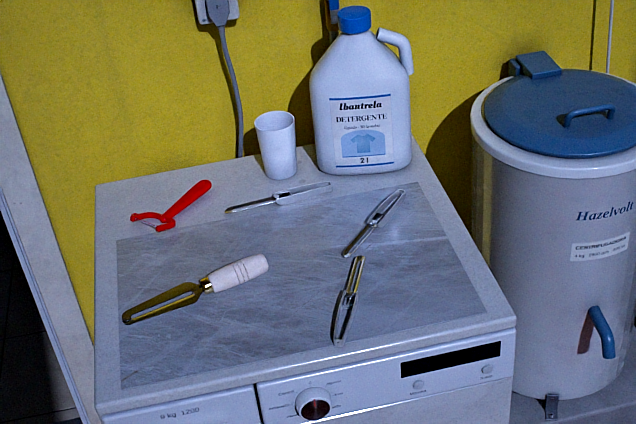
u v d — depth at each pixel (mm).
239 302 1304
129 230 1477
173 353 1231
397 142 1503
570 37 1711
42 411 2302
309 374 1210
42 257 1749
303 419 1258
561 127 1472
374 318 1250
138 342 1255
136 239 1453
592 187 1438
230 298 1313
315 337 1230
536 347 1681
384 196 1484
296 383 1211
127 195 1562
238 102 1596
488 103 1576
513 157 1459
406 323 1235
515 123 1499
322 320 1256
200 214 1495
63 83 1557
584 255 1525
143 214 1484
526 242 1545
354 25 1390
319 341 1223
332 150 1513
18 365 2449
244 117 1671
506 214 1543
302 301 1293
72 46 1521
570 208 1467
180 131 1661
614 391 1796
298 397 1221
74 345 1899
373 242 1388
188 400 1194
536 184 1463
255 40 1584
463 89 1732
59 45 1515
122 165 1679
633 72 1789
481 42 1678
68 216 1721
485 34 1670
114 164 1674
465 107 1758
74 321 1861
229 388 1195
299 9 1566
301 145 1733
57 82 1554
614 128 1456
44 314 1964
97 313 1315
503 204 1537
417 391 1272
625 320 1679
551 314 1619
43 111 1581
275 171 1544
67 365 2066
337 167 1532
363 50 1416
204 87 1618
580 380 1723
